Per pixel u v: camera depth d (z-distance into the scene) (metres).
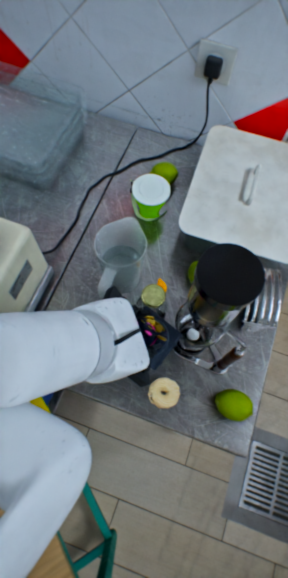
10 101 0.989
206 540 1.330
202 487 1.397
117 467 1.410
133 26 0.774
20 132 0.947
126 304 0.469
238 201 0.768
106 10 0.764
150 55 0.819
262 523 1.357
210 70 0.767
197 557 1.309
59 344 0.287
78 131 0.958
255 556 1.318
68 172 0.904
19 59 0.956
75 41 0.853
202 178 0.787
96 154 0.931
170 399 0.685
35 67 0.961
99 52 0.858
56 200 0.869
